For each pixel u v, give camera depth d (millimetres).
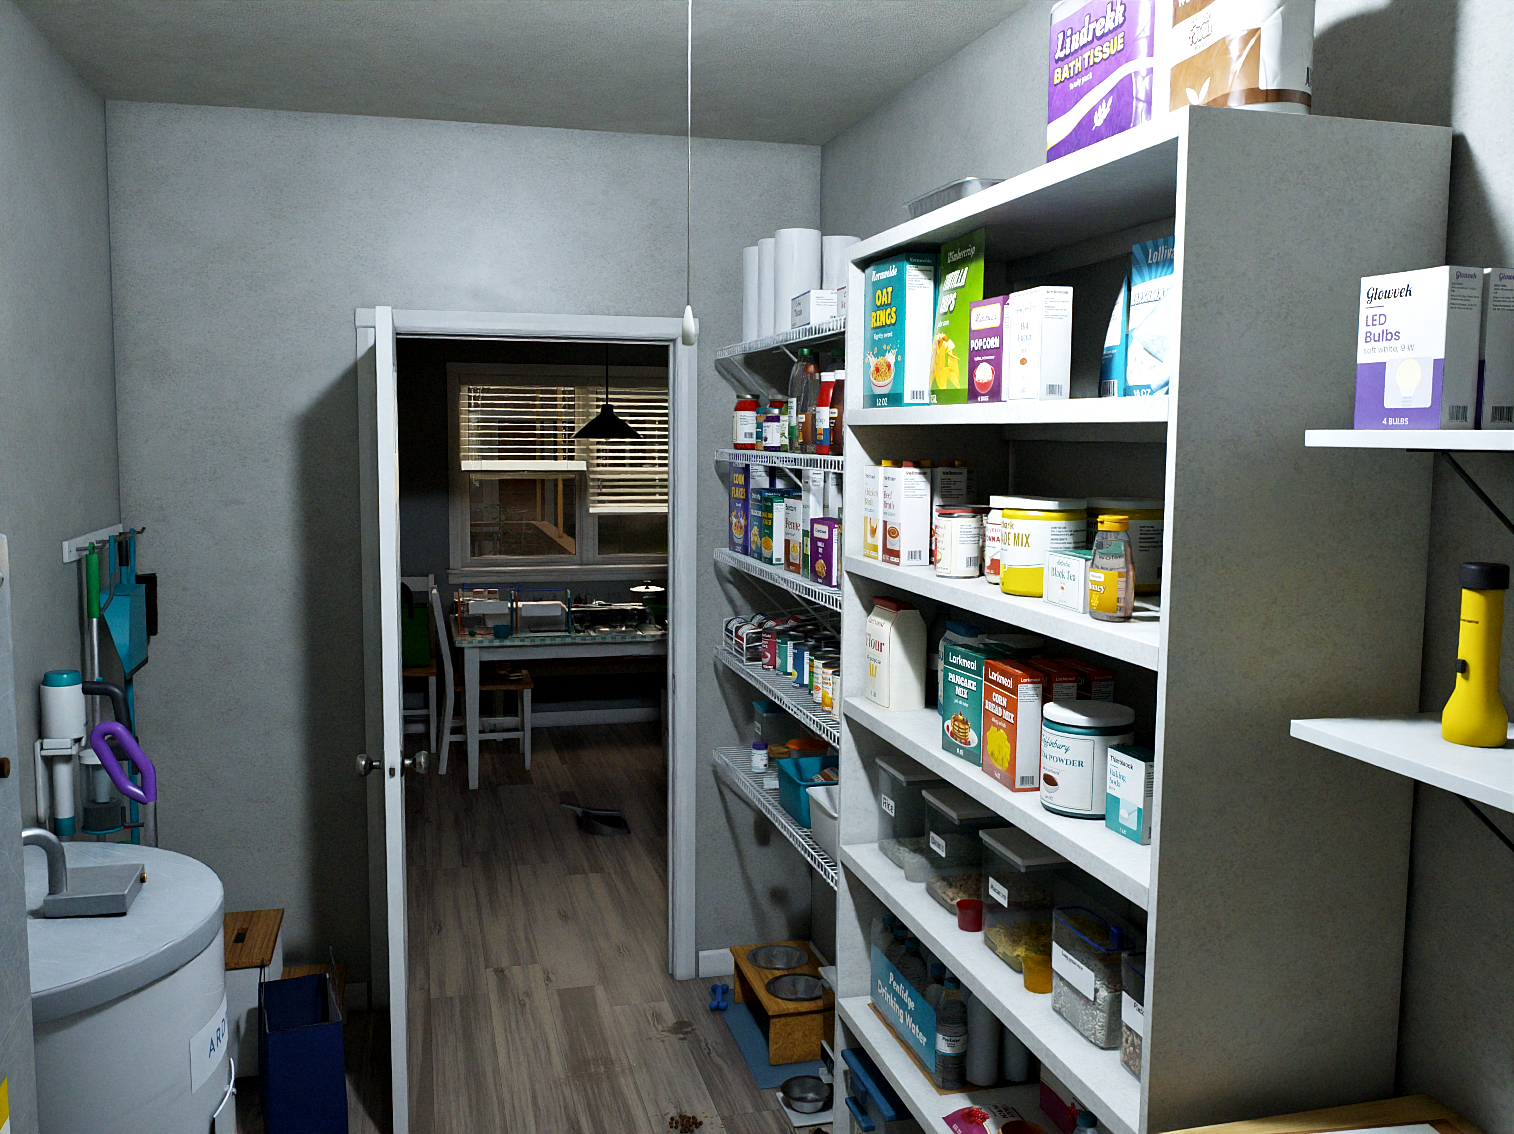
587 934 4543
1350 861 1644
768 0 2679
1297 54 1573
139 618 3368
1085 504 2029
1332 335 1561
